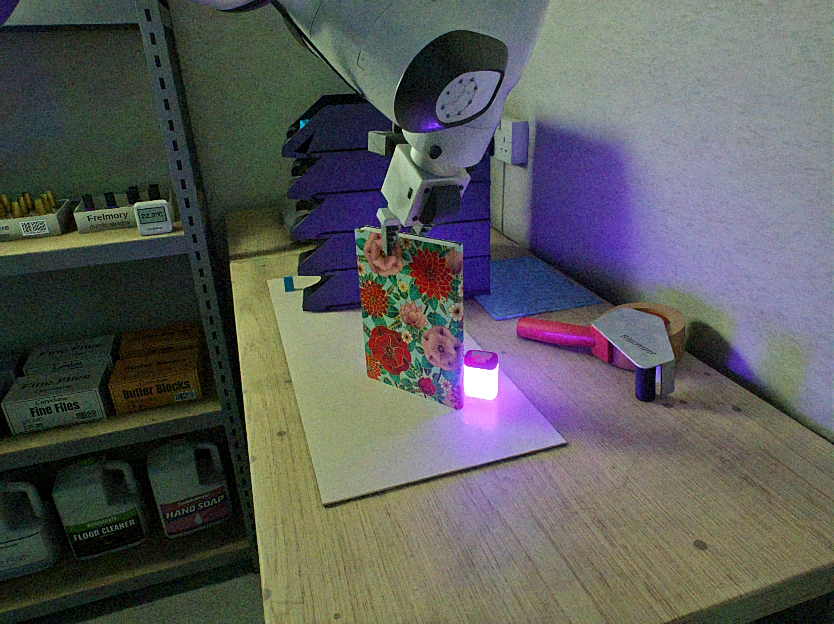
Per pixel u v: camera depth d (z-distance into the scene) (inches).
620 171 38.26
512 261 47.82
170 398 56.43
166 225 48.70
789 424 27.36
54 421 53.83
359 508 23.38
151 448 74.90
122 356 60.14
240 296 43.59
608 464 25.24
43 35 55.55
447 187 24.09
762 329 29.62
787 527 21.79
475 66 17.44
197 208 48.05
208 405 56.46
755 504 22.87
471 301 41.28
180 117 45.17
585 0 38.91
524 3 18.34
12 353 60.47
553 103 44.57
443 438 27.03
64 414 53.84
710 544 21.18
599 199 40.94
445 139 21.76
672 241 34.71
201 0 11.01
